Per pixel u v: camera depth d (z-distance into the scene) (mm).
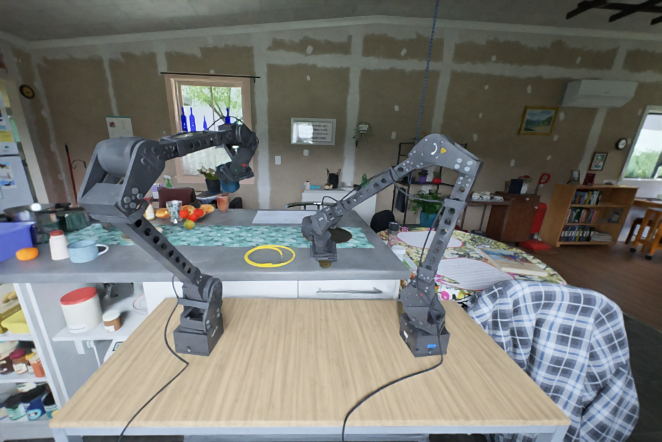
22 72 2712
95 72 2887
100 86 2931
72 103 2962
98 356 1217
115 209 371
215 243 1141
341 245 1158
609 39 3137
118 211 374
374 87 3123
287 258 1010
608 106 3317
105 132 3075
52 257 945
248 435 1058
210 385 558
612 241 3694
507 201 3262
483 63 3124
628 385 841
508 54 3112
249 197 3421
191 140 549
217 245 1118
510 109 3306
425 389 562
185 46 2870
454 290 1063
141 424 483
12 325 925
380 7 2696
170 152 489
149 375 578
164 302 844
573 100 3160
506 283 882
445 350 660
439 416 506
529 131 3398
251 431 497
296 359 632
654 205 3424
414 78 3123
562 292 808
